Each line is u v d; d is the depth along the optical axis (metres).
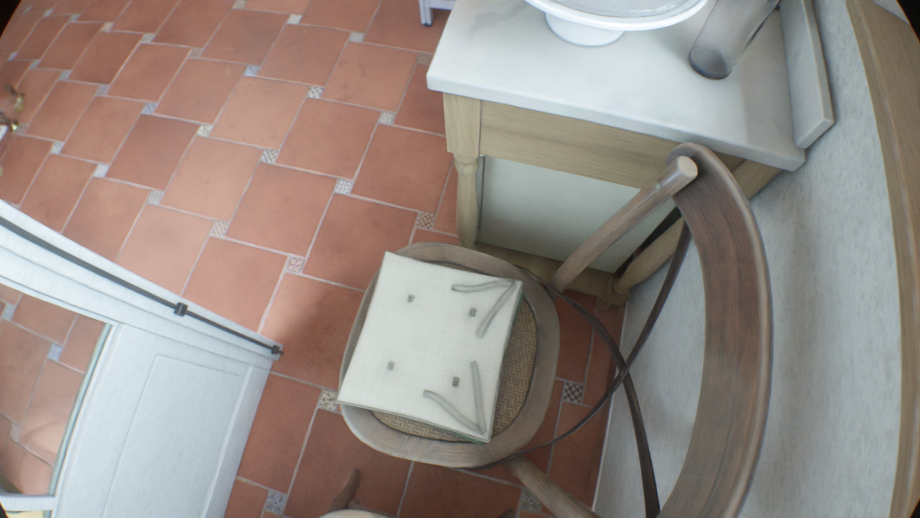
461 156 0.765
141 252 1.451
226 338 1.012
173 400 0.887
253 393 1.222
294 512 1.171
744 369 0.437
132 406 0.776
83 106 1.697
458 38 0.607
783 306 0.542
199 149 1.590
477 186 0.972
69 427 0.646
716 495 0.400
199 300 1.387
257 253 1.439
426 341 0.797
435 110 1.619
